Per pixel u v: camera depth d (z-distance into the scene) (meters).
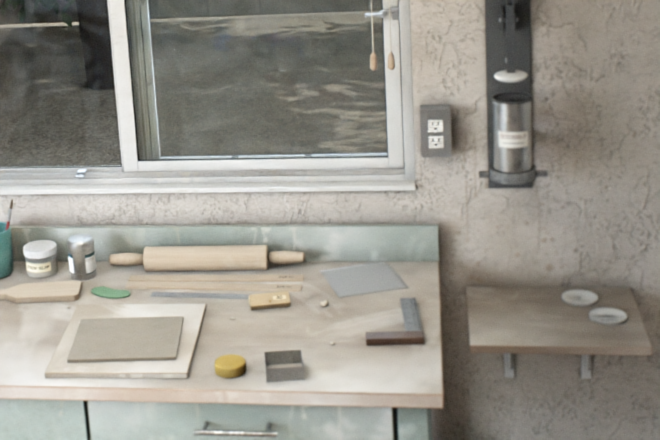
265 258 3.258
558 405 3.328
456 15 3.135
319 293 3.131
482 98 3.172
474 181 3.226
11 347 2.986
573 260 3.228
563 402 3.323
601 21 3.075
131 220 3.425
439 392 2.636
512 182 3.034
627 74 3.093
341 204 3.306
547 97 3.142
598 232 3.199
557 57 3.114
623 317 3.052
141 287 3.239
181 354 2.856
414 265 3.242
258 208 3.350
